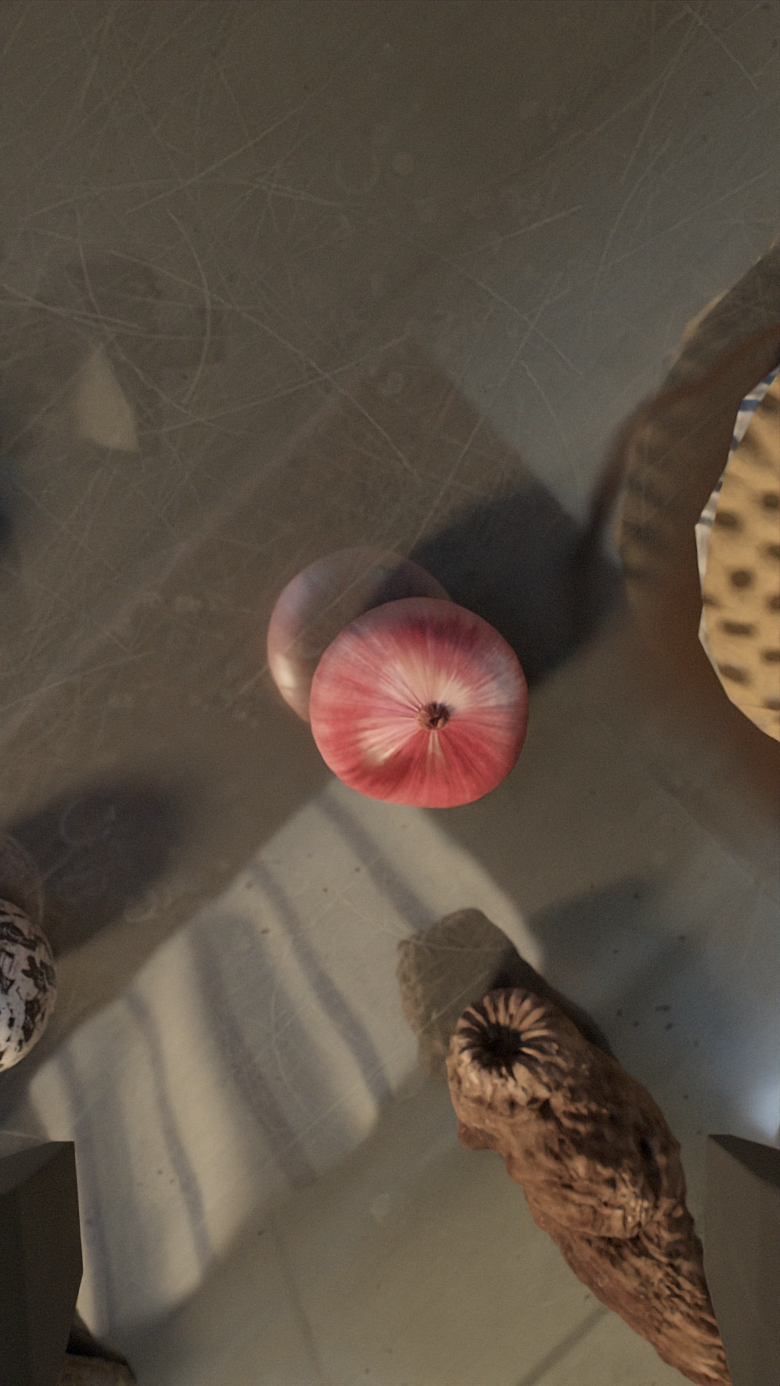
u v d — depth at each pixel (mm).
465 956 285
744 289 258
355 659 236
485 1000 272
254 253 237
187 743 259
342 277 241
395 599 260
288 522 251
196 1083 279
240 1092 282
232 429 244
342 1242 298
